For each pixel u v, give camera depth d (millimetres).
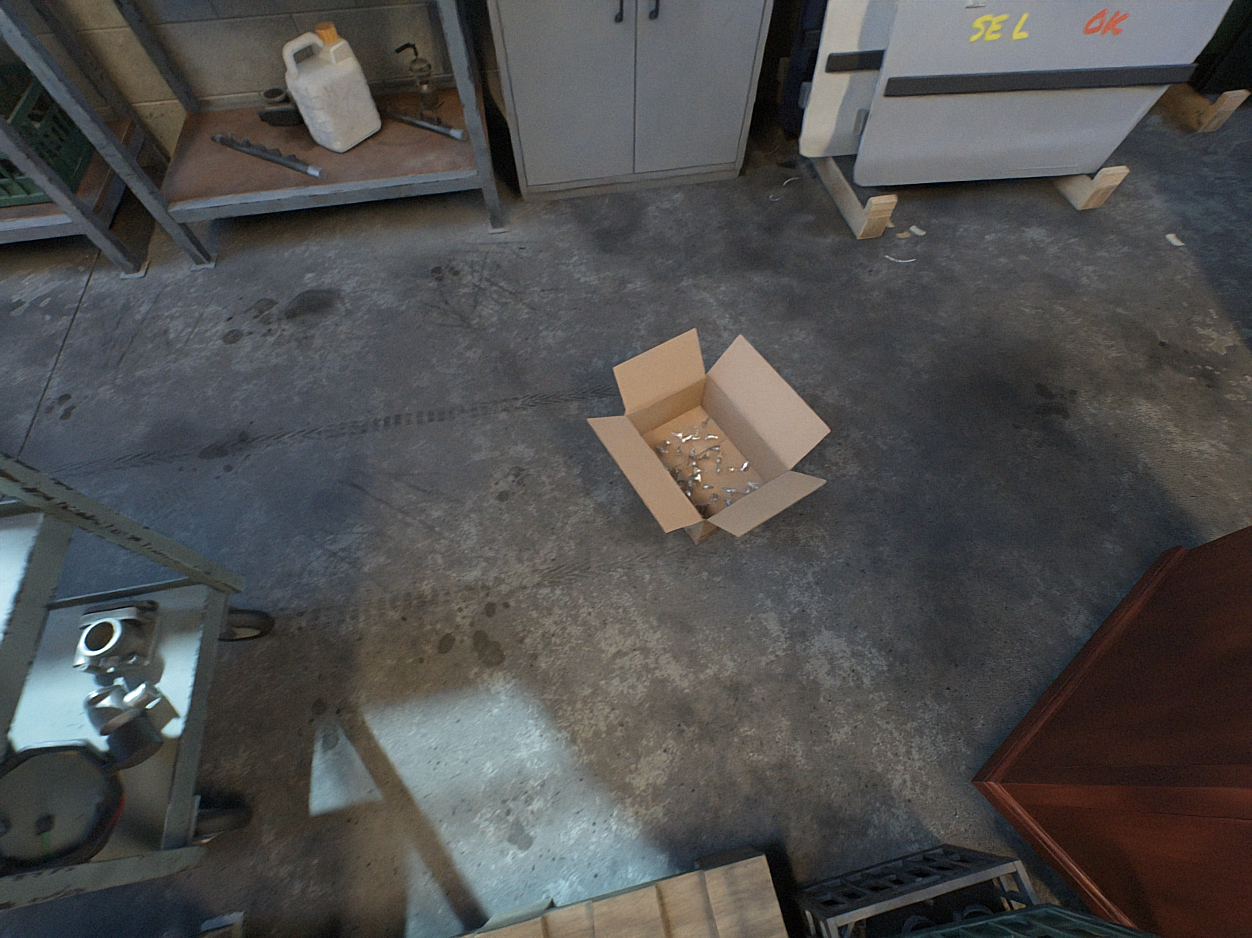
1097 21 1477
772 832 997
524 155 1708
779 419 1221
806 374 1507
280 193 1581
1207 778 599
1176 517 1304
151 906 942
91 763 880
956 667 1137
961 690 1115
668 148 1778
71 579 1220
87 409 1441
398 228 1792
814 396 1471
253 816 1006
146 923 931
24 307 1616
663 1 1434
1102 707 873
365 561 1243
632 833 996
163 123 1844
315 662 1137
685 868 971
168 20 1624
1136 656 925
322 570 1232
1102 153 1734
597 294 1651
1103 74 1545
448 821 1003
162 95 1778
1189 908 714
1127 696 846
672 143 1766
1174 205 1865
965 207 1856
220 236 1770
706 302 1637
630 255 1735
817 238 1777
